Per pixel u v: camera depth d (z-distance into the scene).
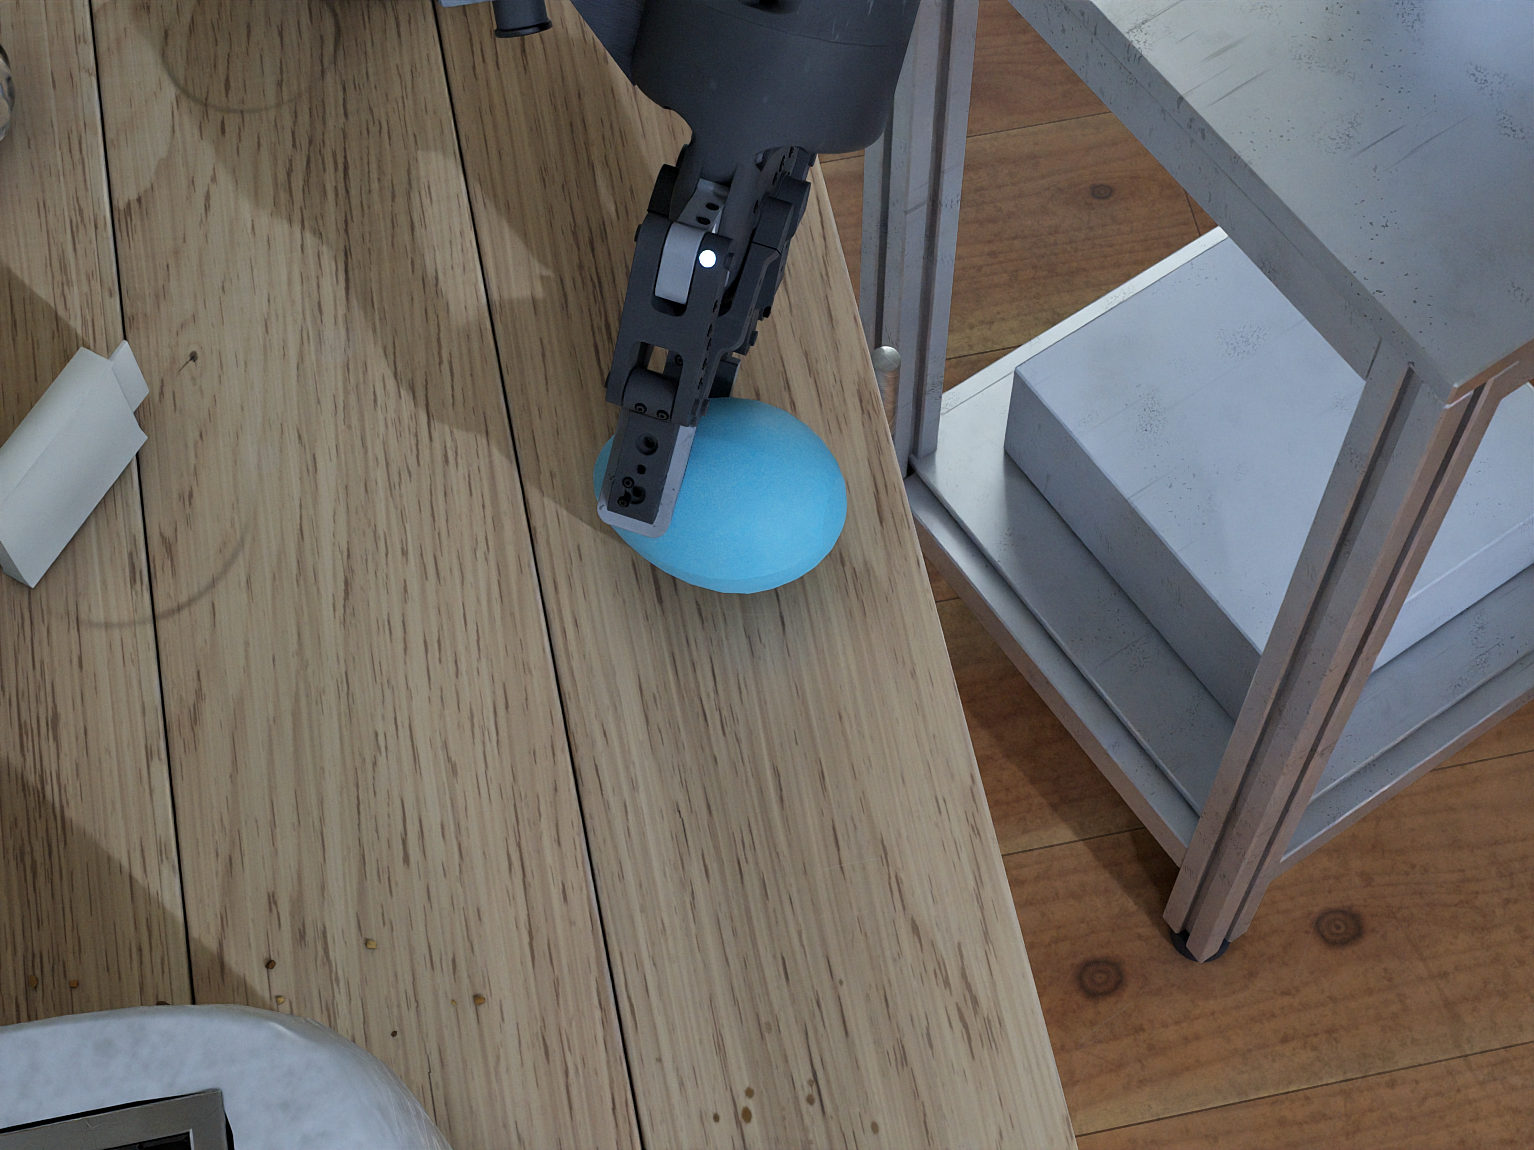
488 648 0.777
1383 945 1.645
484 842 0.748
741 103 0.683
